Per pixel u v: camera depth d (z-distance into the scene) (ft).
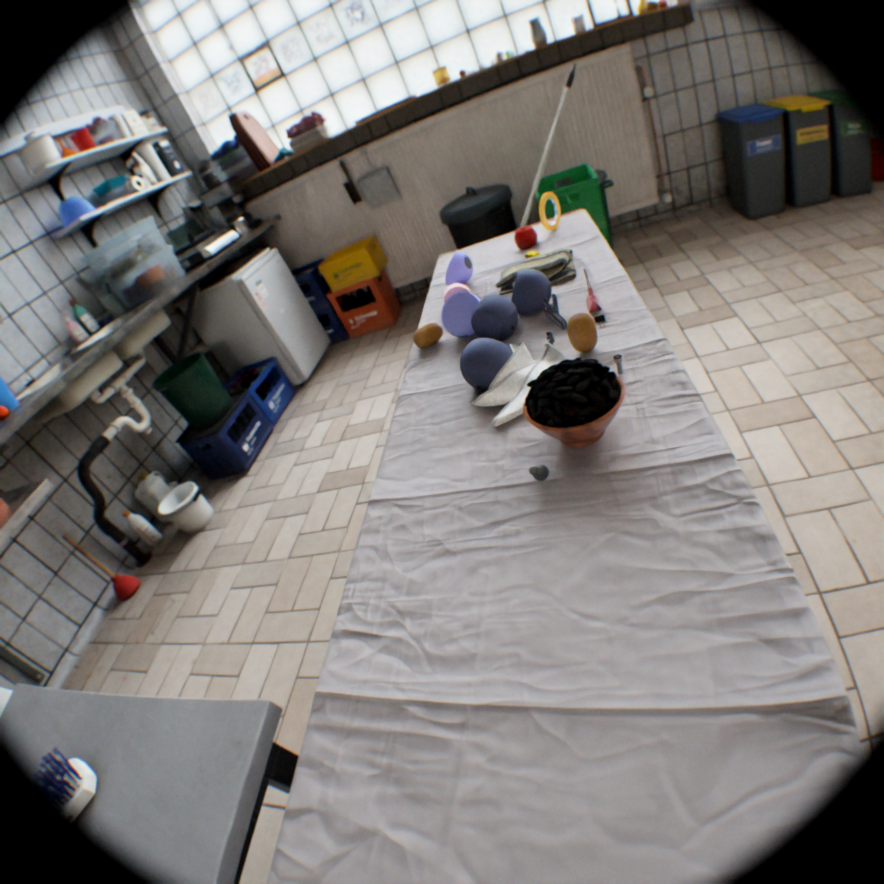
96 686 5.660
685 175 9.632
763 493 4.310
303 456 8.184
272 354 10.090
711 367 5.950
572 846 1.049
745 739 1.079
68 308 7.383
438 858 1.130
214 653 5.405
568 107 8.805
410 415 2.907
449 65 9.217
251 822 1.504
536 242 4.431
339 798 1.344
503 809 1.176
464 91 8.800
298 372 10.320
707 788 1.032
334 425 8.625
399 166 9.978
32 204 6.895
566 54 8.134
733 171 8.665
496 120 9.155
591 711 1.293
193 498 7.407
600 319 2.910
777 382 5.295
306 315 10.930
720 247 8.317
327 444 8.199
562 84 8.548
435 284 4.621
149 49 8.993
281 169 10.194
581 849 1.036
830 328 5.601
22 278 6.650
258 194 11.086
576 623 1.519
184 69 9.632
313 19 8.839
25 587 5.916
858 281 6.066
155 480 7.912
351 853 1.206
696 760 1.092
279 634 5.279
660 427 2.040
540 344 2.981
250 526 7.161
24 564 5.982
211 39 9.180
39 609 6.024
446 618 1.721
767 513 4.139
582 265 3.679
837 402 4.718
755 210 8.558
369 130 9.484
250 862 3.394
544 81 8.558
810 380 5.107
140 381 8.567
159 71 9.328
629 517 1.753
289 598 5.666
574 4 8.161
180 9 8.714
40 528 6.323
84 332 7.315
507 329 3.113
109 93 8.624
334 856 1.212
